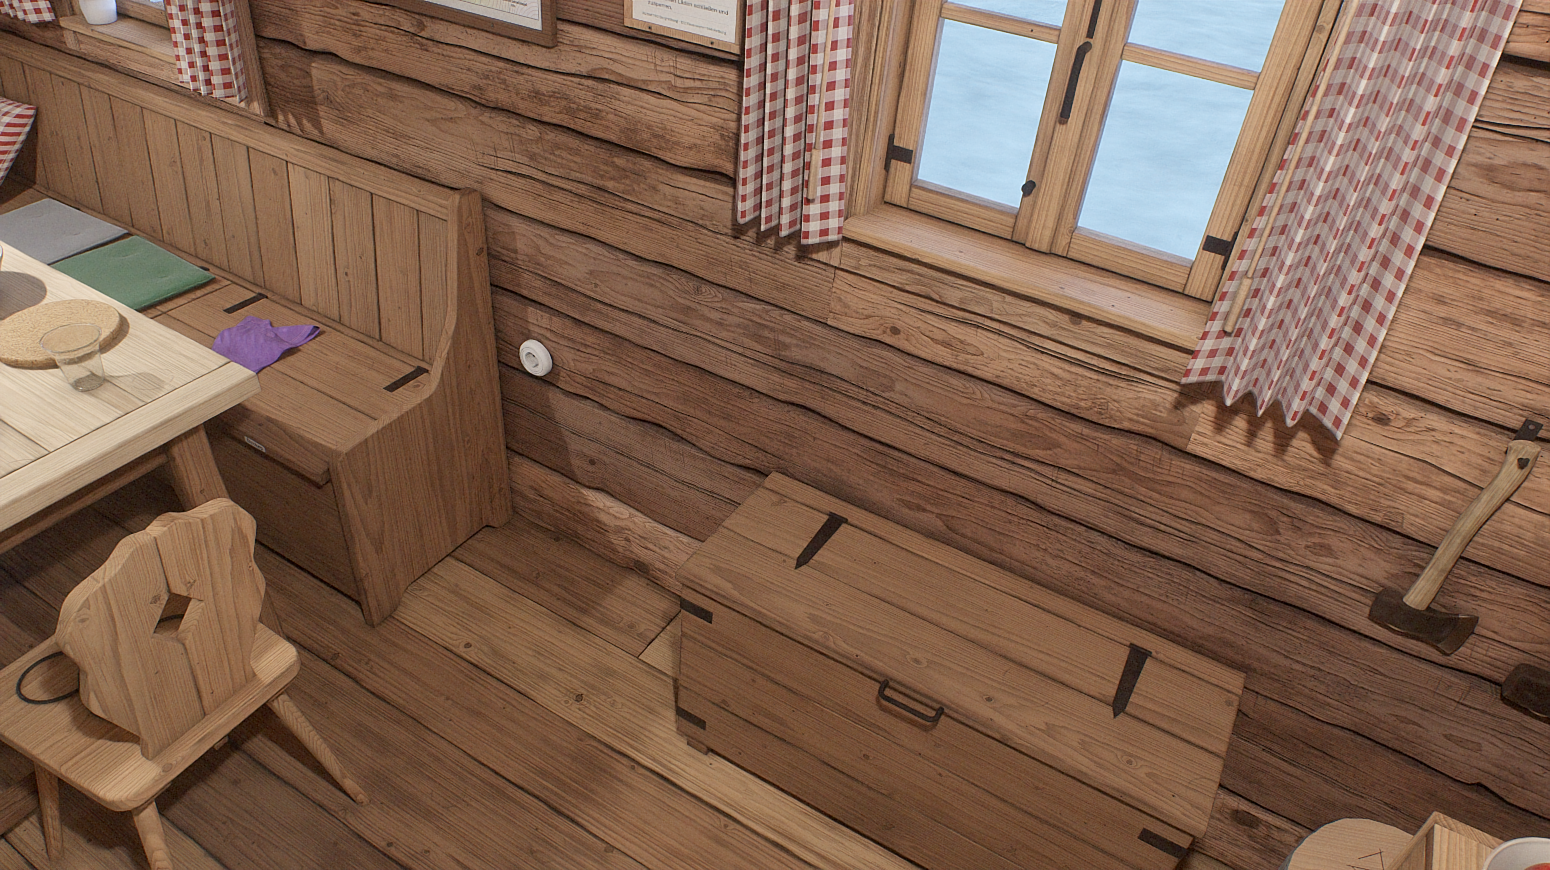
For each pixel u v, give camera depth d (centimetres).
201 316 247.2
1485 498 134.0
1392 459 142.1
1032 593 183.6
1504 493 132.2
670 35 167.3
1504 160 118.0
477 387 232.4
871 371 182.9
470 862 187.4
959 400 175.8
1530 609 141.9
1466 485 138.3
